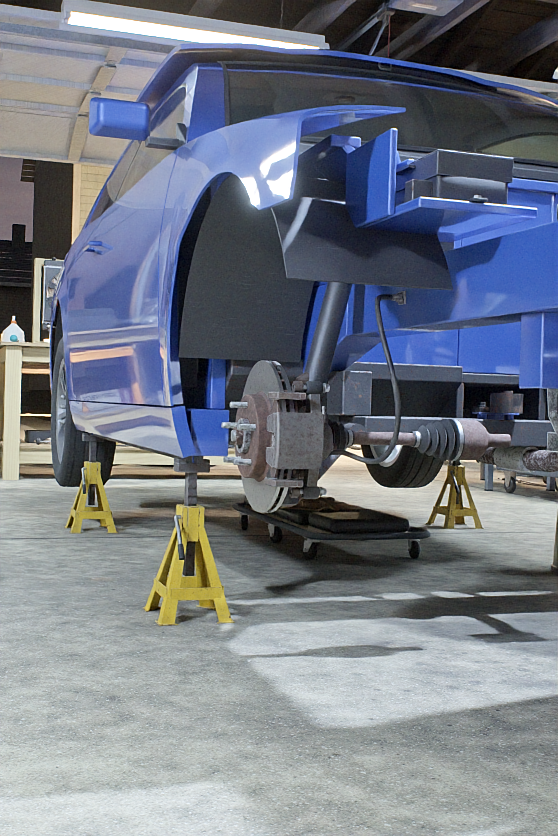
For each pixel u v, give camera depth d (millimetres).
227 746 1517
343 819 1263
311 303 2352
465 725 1651
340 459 9400
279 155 1600
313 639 2219
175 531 2430
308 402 1848
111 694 1764
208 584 2497
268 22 6644
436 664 2035
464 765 1466
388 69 3313
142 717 1642
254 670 1949
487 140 3890
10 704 1690
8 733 1545
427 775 1422
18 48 5408
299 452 1799
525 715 1714
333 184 1818
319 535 3258
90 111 2473
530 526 4481
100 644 2117
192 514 2391
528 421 2403
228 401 2429
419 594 2786
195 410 2318
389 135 1567
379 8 5169
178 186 2268
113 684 1826
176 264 2183
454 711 1725
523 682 1921
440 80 3493
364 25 5421
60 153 7011
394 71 3445
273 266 2240
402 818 1271
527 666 2041
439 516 4778
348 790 1358
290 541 3768
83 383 3639
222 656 2048
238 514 4610
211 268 2208
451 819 1273
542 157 7477
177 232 2194
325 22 5495
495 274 1580
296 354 2363
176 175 2318
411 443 2036
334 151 1764
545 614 2565
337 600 2666
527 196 2592
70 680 1843
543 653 2154
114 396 3044
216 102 2665
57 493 5341
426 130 3997
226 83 2797
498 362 2577
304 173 1940
